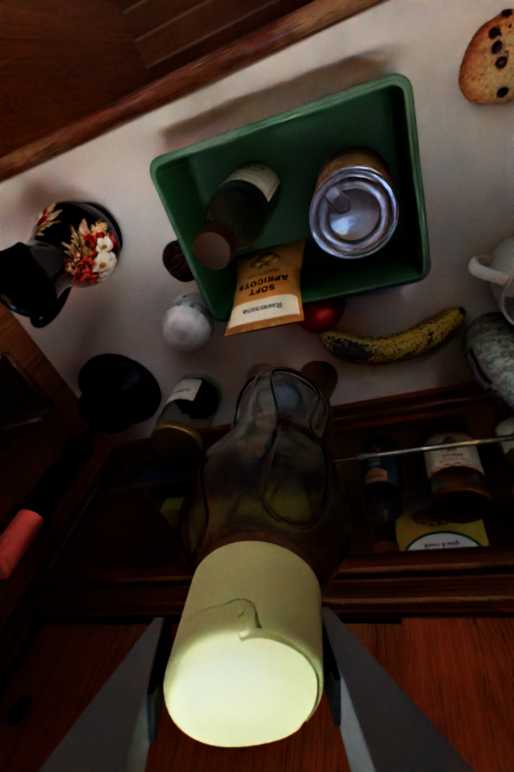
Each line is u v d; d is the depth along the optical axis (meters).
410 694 0.342
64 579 0.532
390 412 0.570
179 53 1.159
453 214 0.457
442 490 0.530
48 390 0.667
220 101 0.429
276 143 0.439
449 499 0.530
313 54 0.394
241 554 0.145
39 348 0.667
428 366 0.573
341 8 0.343
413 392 0.600
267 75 0.410
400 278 0.425
